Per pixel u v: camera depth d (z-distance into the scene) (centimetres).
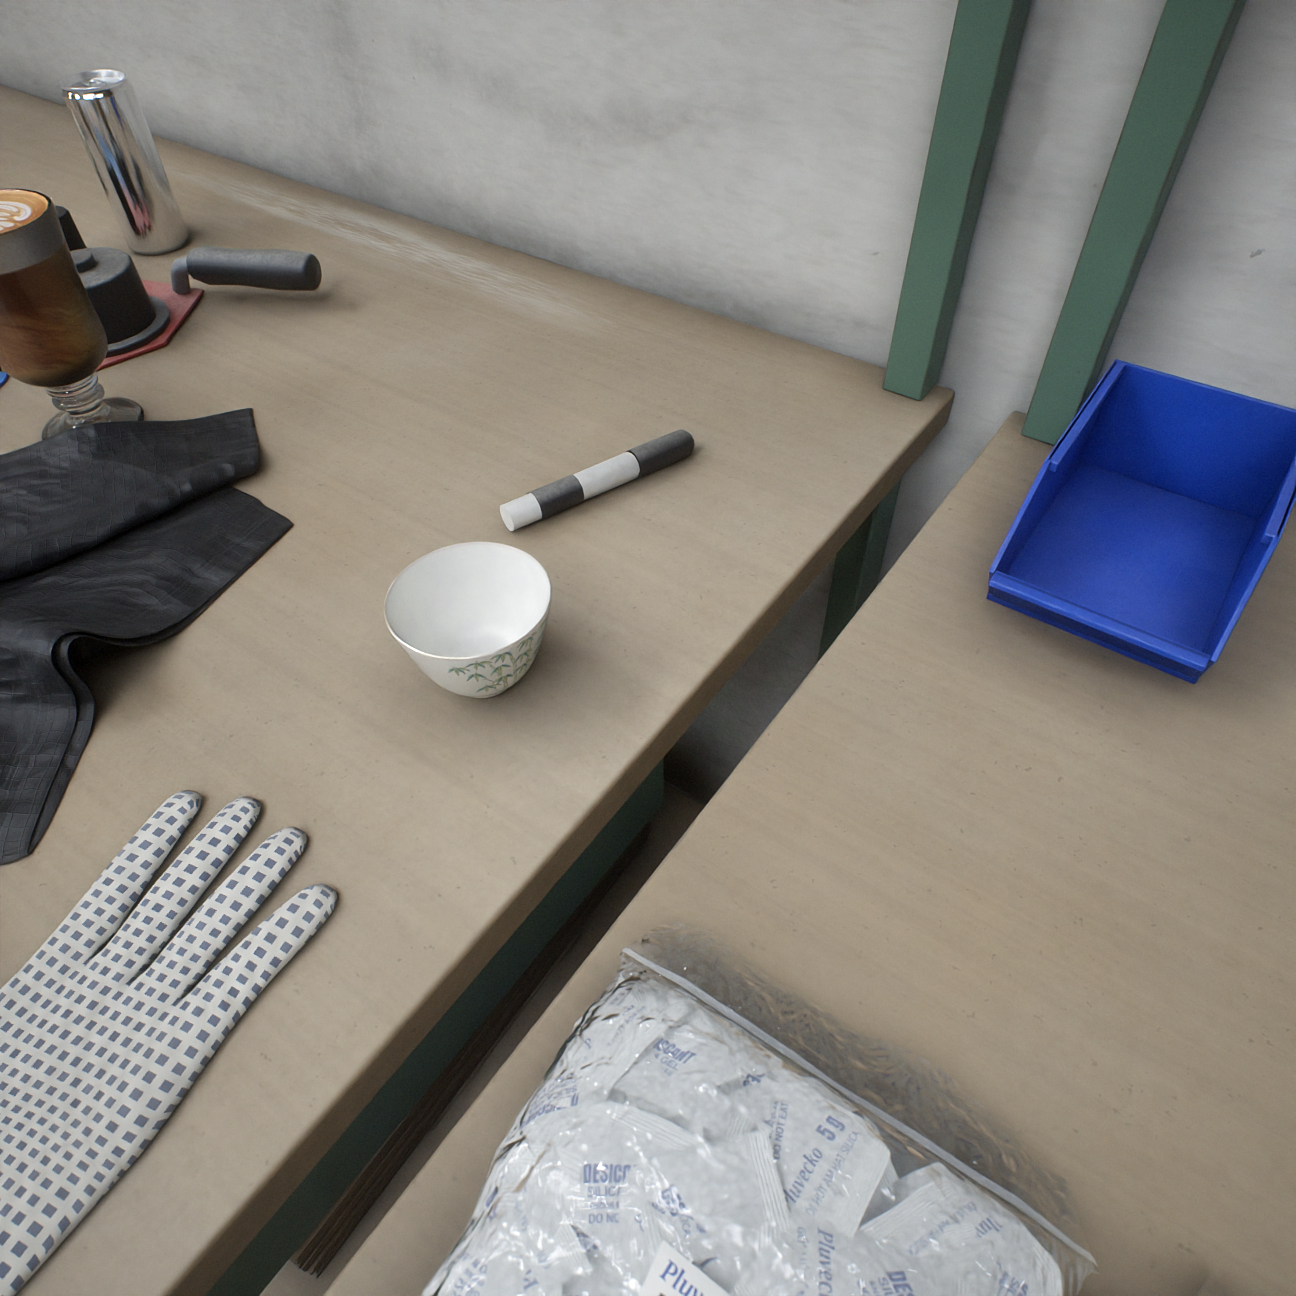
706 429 62.5
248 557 54.4
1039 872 39.6
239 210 89.3
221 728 46.0
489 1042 96.6
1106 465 57.5
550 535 55.4
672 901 39.1
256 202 90.5
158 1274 30.5
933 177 54.5
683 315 73.2
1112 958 37.0
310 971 37.4
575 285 77.1
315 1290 84.2
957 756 43.9
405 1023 36.1
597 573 53.1
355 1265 30.5
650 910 38.9
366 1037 35.5
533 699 46.8
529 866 40.4
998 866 39.9
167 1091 33.8
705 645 49.1
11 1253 30.5
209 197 91.6
